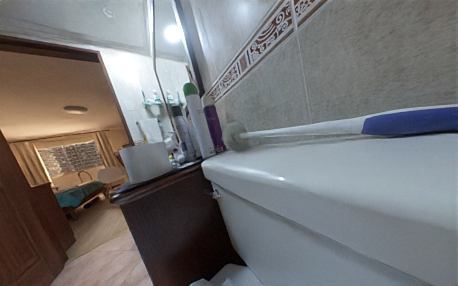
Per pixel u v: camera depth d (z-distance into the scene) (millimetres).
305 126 183
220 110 509
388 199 60
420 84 139
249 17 285
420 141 98
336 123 153
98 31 1082
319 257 115
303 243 126
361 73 172
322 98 216
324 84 208
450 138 90
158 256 304
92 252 1077
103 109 2789
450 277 50
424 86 137
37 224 895
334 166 96
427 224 51
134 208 279
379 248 66
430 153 78
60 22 950
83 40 1094
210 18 396
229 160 232
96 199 2894
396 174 68
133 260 866
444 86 128
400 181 63
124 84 1275
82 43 1099
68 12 906
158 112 1462
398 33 141
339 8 171
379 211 62
